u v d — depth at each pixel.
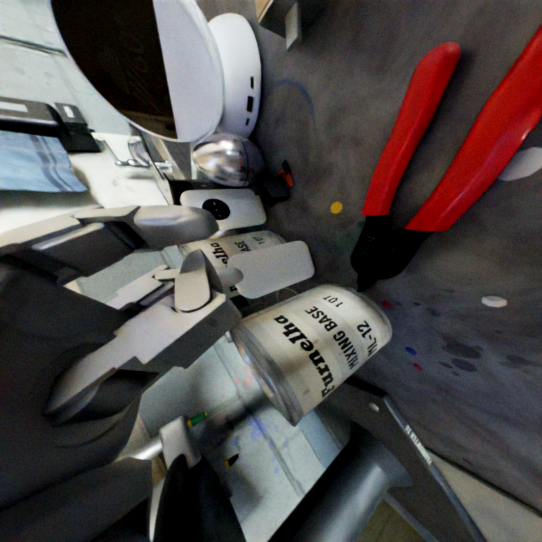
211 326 0.070
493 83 0.073
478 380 0.128
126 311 0.105
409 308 0.145
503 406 0.123
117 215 0.074
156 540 0.142
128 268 0.475
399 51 0.089
